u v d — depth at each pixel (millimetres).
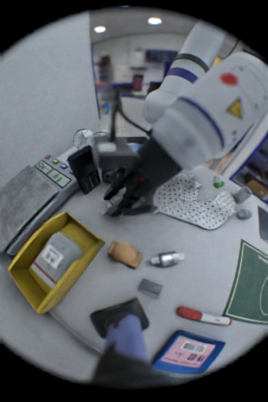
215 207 245
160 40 1506
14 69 109
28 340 50
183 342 104
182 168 153
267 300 112
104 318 122
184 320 135
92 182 268
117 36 1677
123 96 1208
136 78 2137
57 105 299
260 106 62
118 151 113
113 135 112
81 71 273
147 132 153
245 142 990
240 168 1041
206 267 189
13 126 217
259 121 709
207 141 105
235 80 58
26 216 186
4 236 157
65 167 276
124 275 186
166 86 194
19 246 177
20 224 175
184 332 109
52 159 304
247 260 184
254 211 262
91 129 502
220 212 240
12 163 271
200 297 157
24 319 80
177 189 275
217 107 81
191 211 255
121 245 150
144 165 151
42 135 320
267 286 135
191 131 104
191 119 98
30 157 322
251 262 180
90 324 131
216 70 68
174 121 110
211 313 135
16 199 207
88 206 263
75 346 90
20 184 232
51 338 80
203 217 247
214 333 107
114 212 226
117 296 164
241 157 1046
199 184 286
